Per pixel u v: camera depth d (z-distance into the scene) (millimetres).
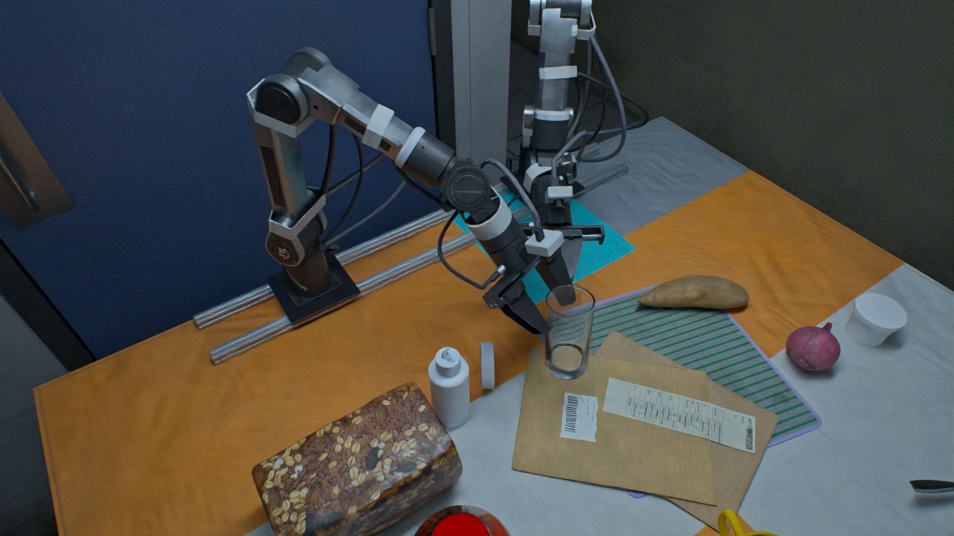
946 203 1968
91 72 1004
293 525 692
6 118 974
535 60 3405
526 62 3391
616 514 808
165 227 1249
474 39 1403
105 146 1086
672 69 2676
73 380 968
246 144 1239
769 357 981
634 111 2980
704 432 877
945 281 2072
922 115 1920
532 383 946
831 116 2165
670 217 1222
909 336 1007
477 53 1433
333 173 1407
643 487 822
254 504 824
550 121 947
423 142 753
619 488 832
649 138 1417
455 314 1052
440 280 1109
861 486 831
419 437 751
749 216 1221
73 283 1210
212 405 932
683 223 1209
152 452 879
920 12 1811
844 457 860
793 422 896
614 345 994
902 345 994
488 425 902
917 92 1905
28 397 1310
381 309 1063
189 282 1364
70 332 1265
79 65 988
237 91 1161
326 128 1323
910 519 799
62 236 1141
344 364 982
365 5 1202
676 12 2535
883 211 2150
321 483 720
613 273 1116
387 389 948
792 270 1115
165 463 867
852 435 884
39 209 1046
